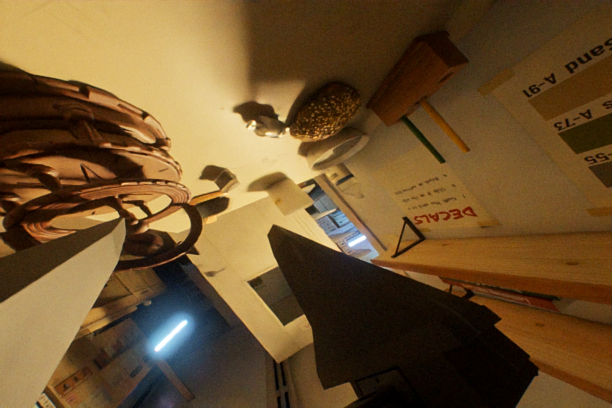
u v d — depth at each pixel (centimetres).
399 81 28.3
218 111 20.1
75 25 10.1
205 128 21.6
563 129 26.9
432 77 25.0
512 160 33.6
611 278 22.5
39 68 11.0
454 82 32.7
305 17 15.1
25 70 10.8
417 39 23.1
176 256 16.8
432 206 52.9
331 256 6.9
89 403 177.2
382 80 29.0
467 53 29.4
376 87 30.1
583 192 29.4
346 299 6.2
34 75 11.2
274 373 240.8
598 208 29.2
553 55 23.8
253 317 165.2
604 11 19.9
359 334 5.9
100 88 13.3
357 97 26.5
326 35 17.4
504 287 33.8
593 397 53.7
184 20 11.9
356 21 17.5
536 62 25.0
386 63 25.4
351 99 25.4
